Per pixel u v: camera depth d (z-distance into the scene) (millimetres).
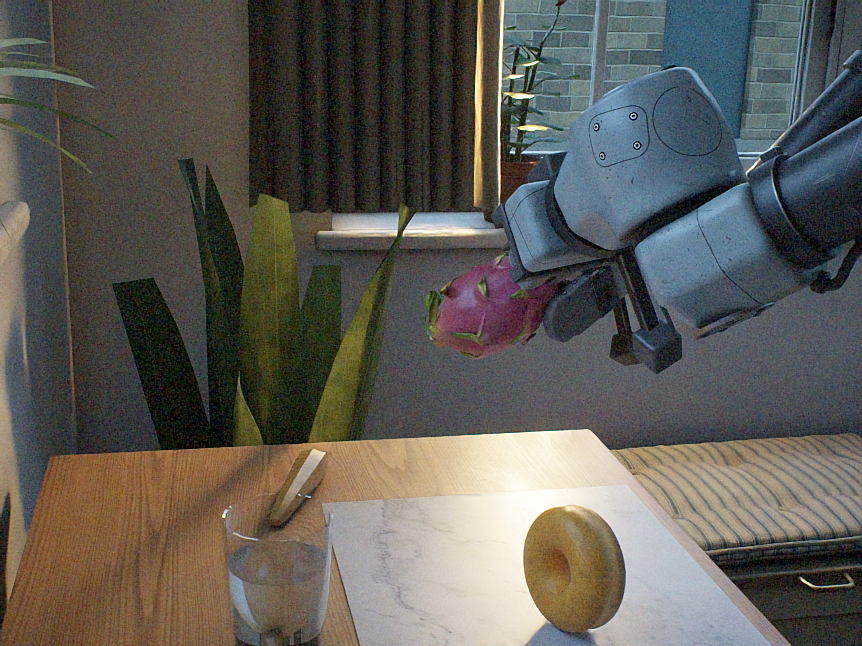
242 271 1560
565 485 1106
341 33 1574
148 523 1000
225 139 1687
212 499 1051
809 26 2006
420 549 966
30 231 1307
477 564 943
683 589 914
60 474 1095
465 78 1631
